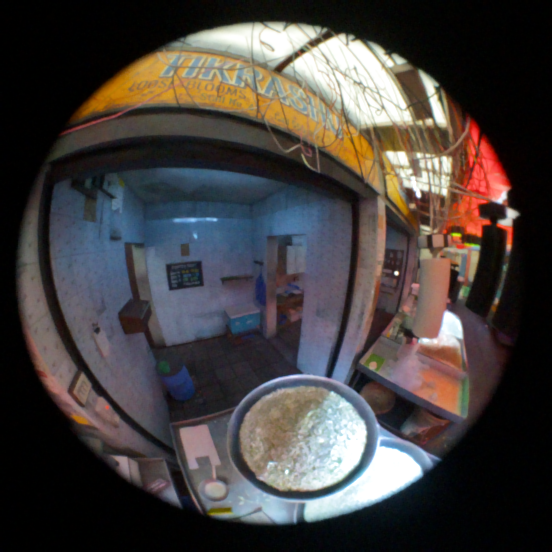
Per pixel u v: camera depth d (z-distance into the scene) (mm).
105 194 592
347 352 1332
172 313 2386
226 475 280
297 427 460
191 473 233
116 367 585
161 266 2165
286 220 1979
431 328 249
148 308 1280
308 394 745
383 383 868
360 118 588
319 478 198
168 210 2043
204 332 2791
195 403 1334
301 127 418
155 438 484
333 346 1498
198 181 1466
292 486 181
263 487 184
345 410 564
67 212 257
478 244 543
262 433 485
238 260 2931
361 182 758
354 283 1230
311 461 281
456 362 632
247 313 2671
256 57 199
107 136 155
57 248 222
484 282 124
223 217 2599
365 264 1132
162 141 349
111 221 814
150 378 1096
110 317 726
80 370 224
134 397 618
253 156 575
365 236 1095
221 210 2548
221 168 709
